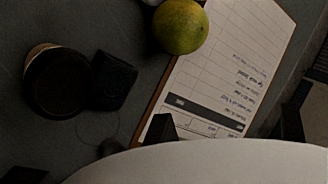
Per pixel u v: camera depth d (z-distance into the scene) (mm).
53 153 369
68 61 237
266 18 487
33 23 309
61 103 249
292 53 561
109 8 350
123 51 378
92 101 349
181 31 336
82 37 345
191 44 348
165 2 351
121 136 416
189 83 444
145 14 378
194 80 447
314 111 1727
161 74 419
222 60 463
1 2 281
